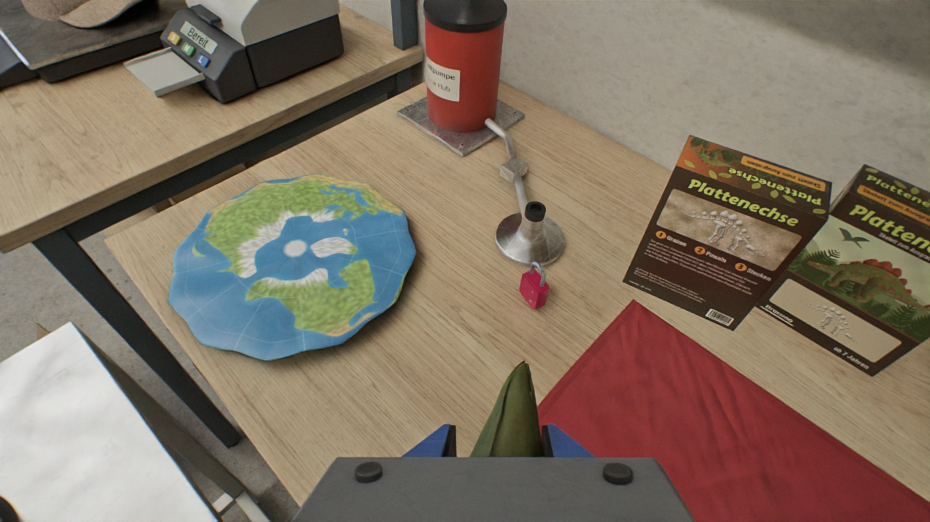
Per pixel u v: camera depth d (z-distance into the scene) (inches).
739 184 17.51
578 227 25.79
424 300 22.32
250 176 27.27
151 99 33.01
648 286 22.78
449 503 3.76
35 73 33.60
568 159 29.50
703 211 18.75
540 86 33.29
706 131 26.77
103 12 34.55
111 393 22.08
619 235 25.54
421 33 38.95
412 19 37.69
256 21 31.16
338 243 22.92
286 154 28.65
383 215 24.35
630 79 28.31
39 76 34.23
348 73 36.26
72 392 22.04
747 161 18.42
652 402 19.52
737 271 19.73
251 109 32.75
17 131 30.18
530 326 21.66
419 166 28.46
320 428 18.33
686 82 26.11
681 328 21.93
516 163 27.84
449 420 18.74
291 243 22.73
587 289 23.13
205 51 32.29
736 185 17.46
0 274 64.35
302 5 32.84
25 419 21.17
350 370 19.91
